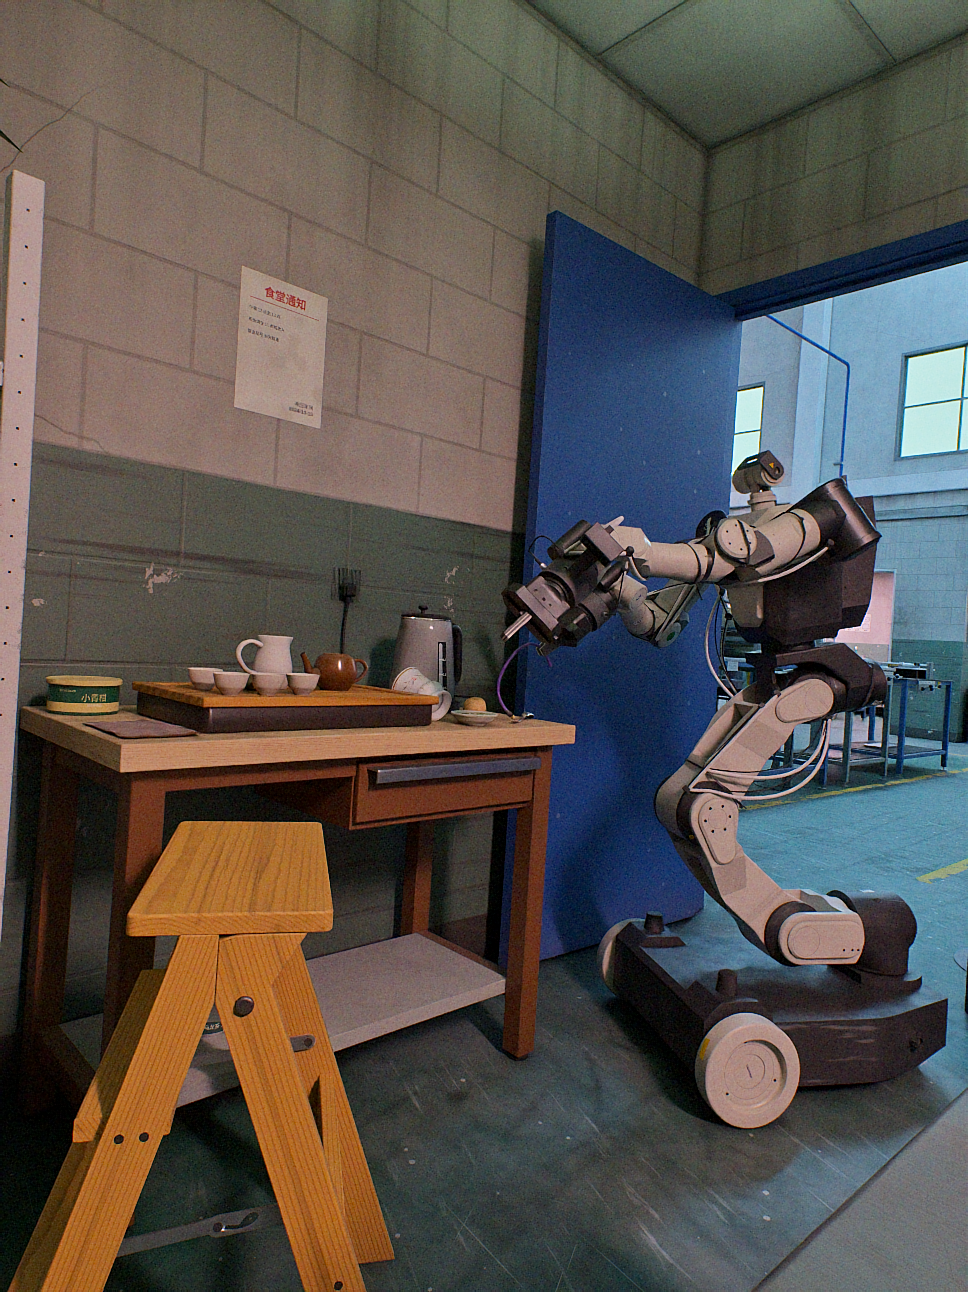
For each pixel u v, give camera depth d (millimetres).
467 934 2303
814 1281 217
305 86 1848
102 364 1587
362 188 1958
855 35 2344
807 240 2614
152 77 1628
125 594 1634
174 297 1673
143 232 1627
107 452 1600
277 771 1354
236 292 1760
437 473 2151
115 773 1261
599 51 2458
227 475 1765
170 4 1646
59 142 1523
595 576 1477
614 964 2070
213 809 1780
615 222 2583
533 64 2314
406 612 2105
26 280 1167
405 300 2057
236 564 1788
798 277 2615
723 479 2847
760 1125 1593
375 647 2045
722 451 2775
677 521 2633
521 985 1771
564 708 2334
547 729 1733
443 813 1616
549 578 1459
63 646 1563
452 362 2168
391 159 2010
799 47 2399
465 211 2174
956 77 2325
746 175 2782
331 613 1954
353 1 1921
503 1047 1802
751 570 1578
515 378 2325
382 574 2049
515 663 2380
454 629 1996
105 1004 1225
